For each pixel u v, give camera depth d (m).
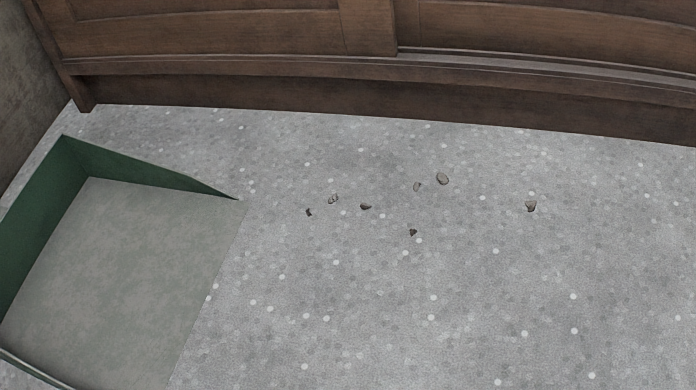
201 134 0.642
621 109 0.517
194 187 0.570
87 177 0.619
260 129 0.631
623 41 0.464
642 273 0.441
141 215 0.567
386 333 0.446
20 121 0.648
